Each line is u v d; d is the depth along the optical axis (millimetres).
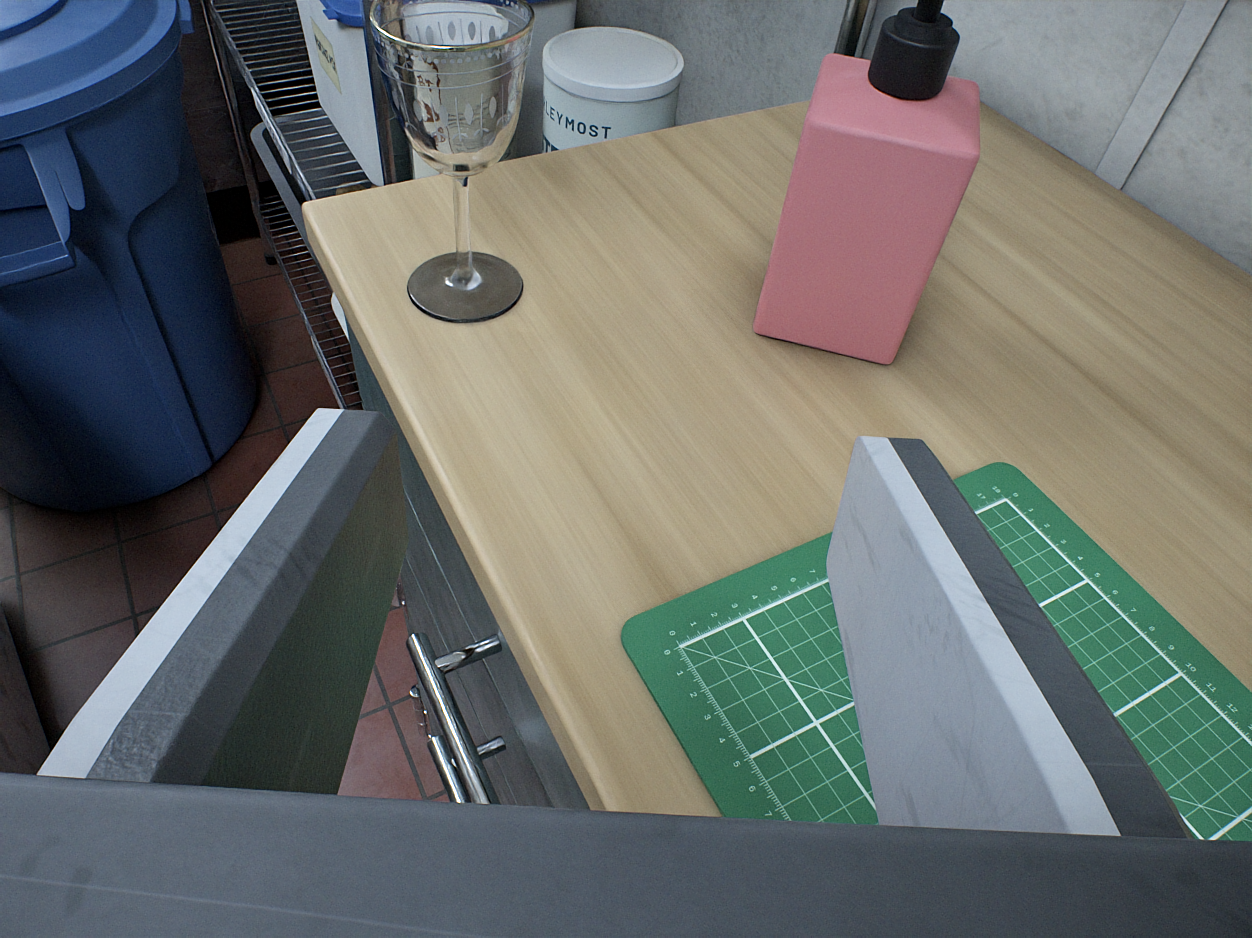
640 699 327
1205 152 551
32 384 1214
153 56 1067
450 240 514
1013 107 666
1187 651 353
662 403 434
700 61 1012
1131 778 53
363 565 87
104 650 1291
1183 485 420
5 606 1328
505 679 466
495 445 408
